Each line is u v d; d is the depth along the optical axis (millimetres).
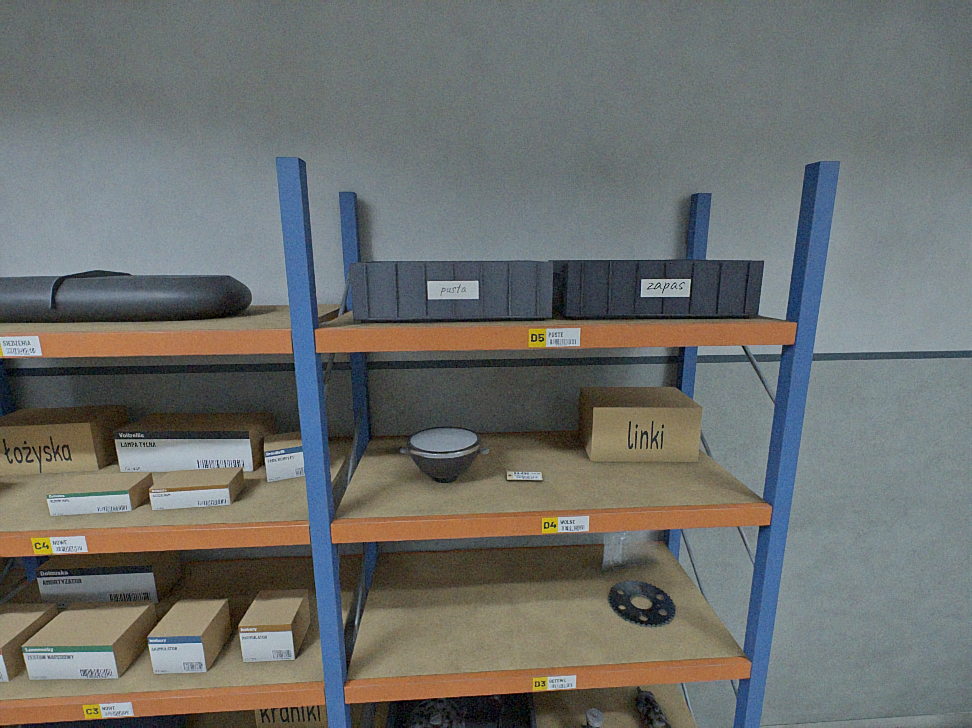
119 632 1098
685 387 1443
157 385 1402
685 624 1232
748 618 1128
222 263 1342
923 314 1510
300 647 1166
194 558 1526
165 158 1276
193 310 1005
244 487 1129
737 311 990
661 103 1327
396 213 1344
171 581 1378
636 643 1173
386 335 898
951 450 1621
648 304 985
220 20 1217
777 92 1341
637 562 1482
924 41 1337
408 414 1471
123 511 1024
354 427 1468
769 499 1043
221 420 1263
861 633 1761
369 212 1338
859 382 1546
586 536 1601
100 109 1242
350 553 1558
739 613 1707
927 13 1322
